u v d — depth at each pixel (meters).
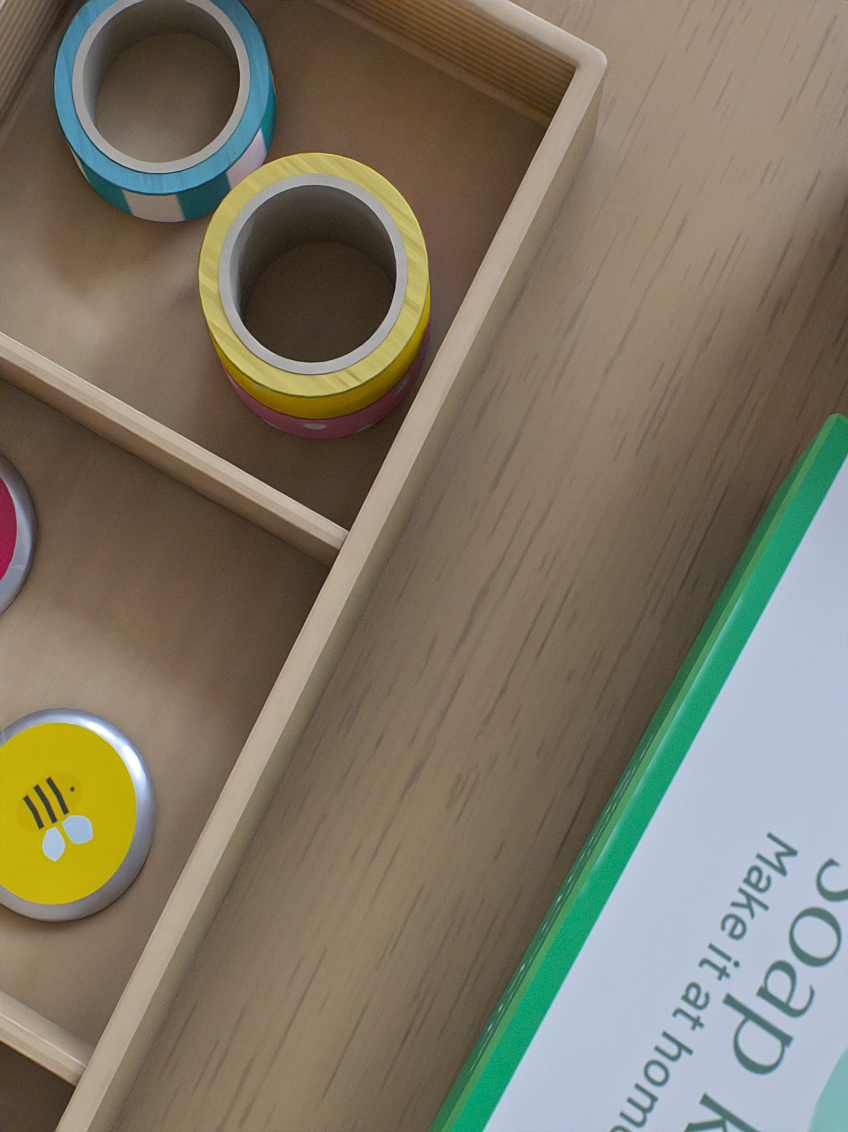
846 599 0.328
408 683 0.387
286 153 0.400
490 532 0.392
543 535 0.392
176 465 0.371
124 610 0.385
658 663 0.387
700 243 0.401
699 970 0.318
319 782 0.384
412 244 0.366
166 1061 0.375
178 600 0.385
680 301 0.399
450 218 0.398
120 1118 0.374
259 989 0.377
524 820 0.382
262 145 0.393
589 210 0.403
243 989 0.378
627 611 0.389
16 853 0.373
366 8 0.399
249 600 0.385
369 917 0.380
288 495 0.388
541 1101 0.315
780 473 0.393
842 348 0.397
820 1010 0.317
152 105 0.402
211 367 0.393
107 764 0.375
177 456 0.363
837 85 0.407
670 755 0.324
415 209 0.398
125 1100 0.373
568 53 0.371
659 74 0.408
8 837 0.373
